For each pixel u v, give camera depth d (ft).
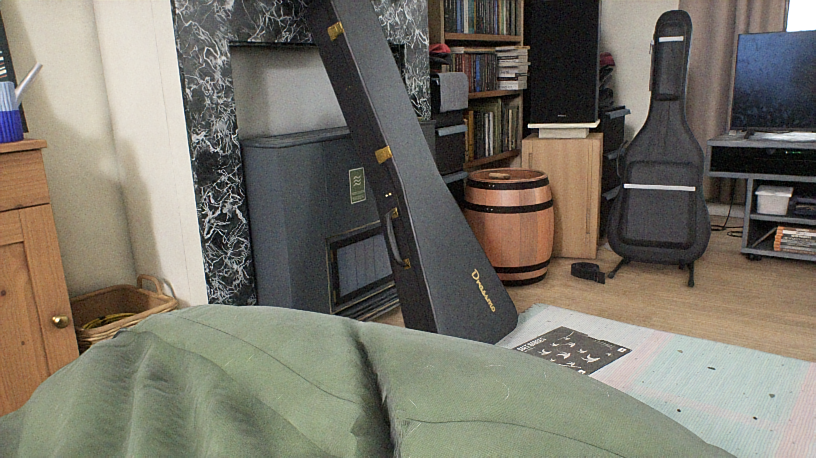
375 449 2.052
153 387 2.588
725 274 8.417
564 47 8.814
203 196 5.473
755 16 10.094
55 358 4.787
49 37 5.499
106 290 6.064
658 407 5.213
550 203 8.180
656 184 8.278
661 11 11.428
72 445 2.391
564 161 9.051
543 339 6.556
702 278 8.299
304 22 6.179
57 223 5.742
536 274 8.269
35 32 5.404
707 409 5.154
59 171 5.702
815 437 4.718
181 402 2.589
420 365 2.305
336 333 2.587
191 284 5.850
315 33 6.040
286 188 5.653
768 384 5.509
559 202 9.223
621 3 11.801
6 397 4.561
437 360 2.285
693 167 8.075
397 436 2.058
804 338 6.416
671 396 5.376
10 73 5.124
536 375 2.212
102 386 2.723
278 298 5.976
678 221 8.182
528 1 11.727
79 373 2.820
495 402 2.055
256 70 6.141
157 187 5.817
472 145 9.878
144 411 2.416
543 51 8.919
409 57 7.617
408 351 2.397
